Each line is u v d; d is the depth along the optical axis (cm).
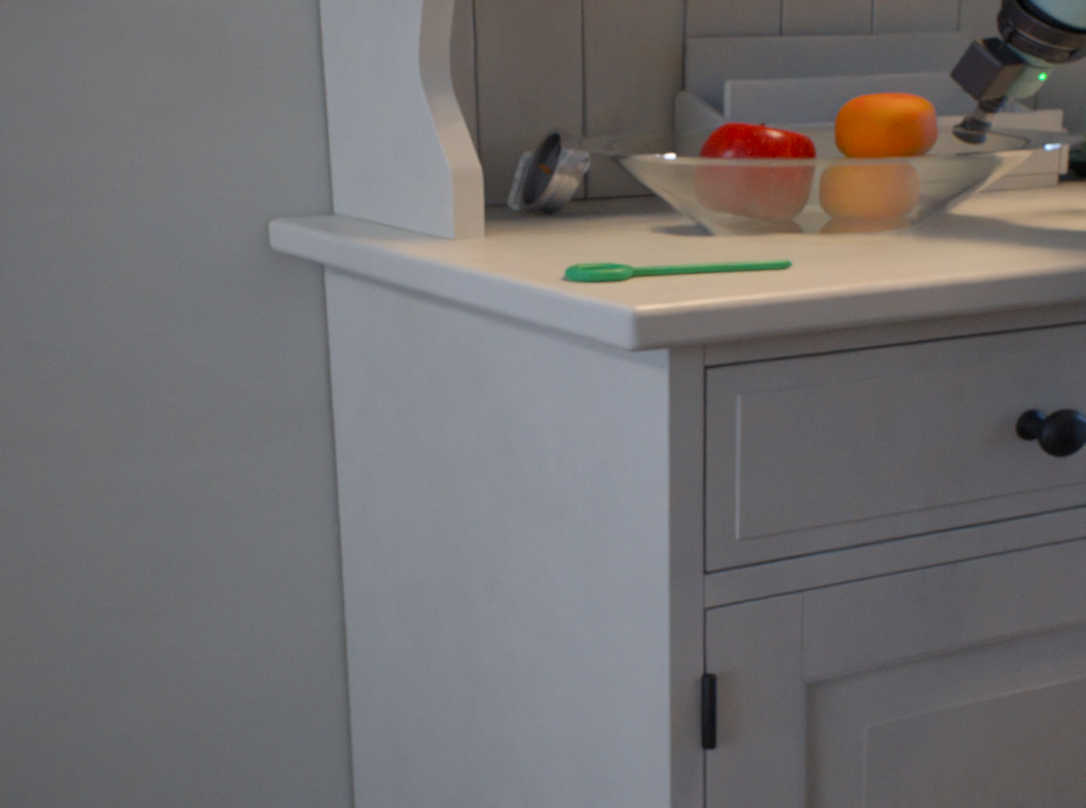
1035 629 105.4
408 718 126.4
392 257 105.5
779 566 94.7
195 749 132.0
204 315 123.8
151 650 128.3
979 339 97.5
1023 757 107.7
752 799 98.0
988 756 106.2
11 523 121.1
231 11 119.5
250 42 120.6
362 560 129.5
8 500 120.6
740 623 94.5
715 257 99.7
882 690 101.5
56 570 123.4
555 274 93.7
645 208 127.4
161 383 123.5
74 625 125.1
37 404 119.8
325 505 132.0
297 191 124.7
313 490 131.2
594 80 131.7
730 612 93.9
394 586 124.8
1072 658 108.1
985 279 92.4
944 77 137.6
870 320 89.4
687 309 83.9
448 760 121.1
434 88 110.3
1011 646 105.9
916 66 142.9
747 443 91.4
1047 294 94.6
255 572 130.6
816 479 94.2
